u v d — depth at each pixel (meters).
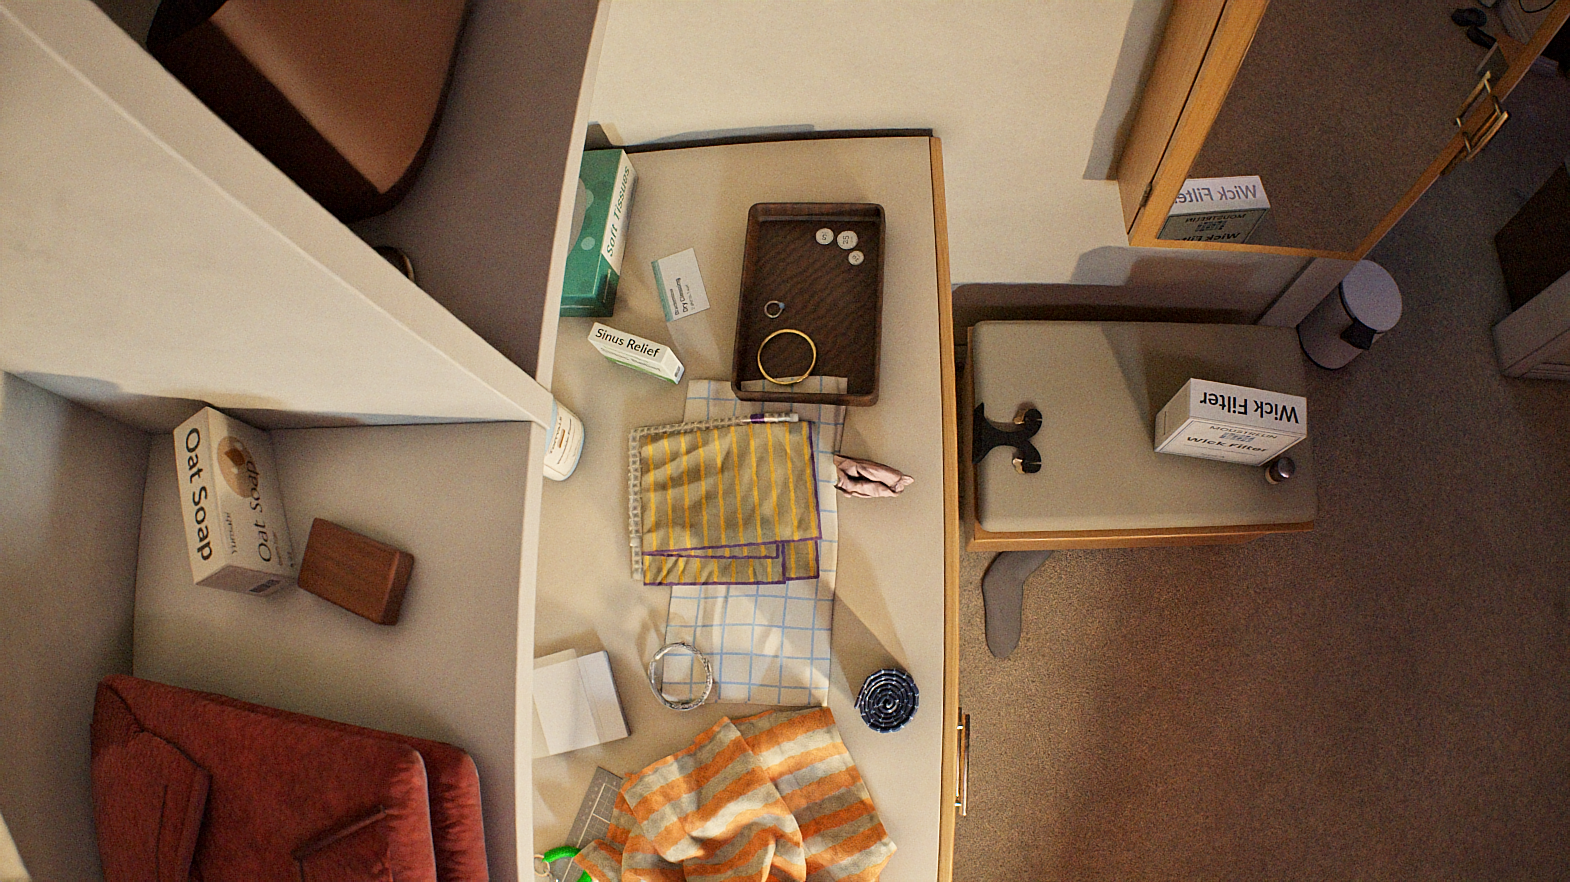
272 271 0.238
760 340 0.988
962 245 1.362
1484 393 1.701
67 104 0.130
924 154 1.027
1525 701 1.496
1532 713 1.483
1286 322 1.548
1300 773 1.576
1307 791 1.562
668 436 0.956
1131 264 1.386
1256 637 1.667
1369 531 1.679
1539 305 1.484
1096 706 1.684
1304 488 1.291
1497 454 1.660
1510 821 1.423
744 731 0.875
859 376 0.964
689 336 1.005
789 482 0.938
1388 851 1.483
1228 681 1.654
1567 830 1.364
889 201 1.016
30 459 0.338
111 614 0.404
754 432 0.939
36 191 0.161
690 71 0.933
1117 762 1.648
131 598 0.426
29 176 0.153
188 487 0.368
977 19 0.825
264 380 0.350
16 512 0.324
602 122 1.031
